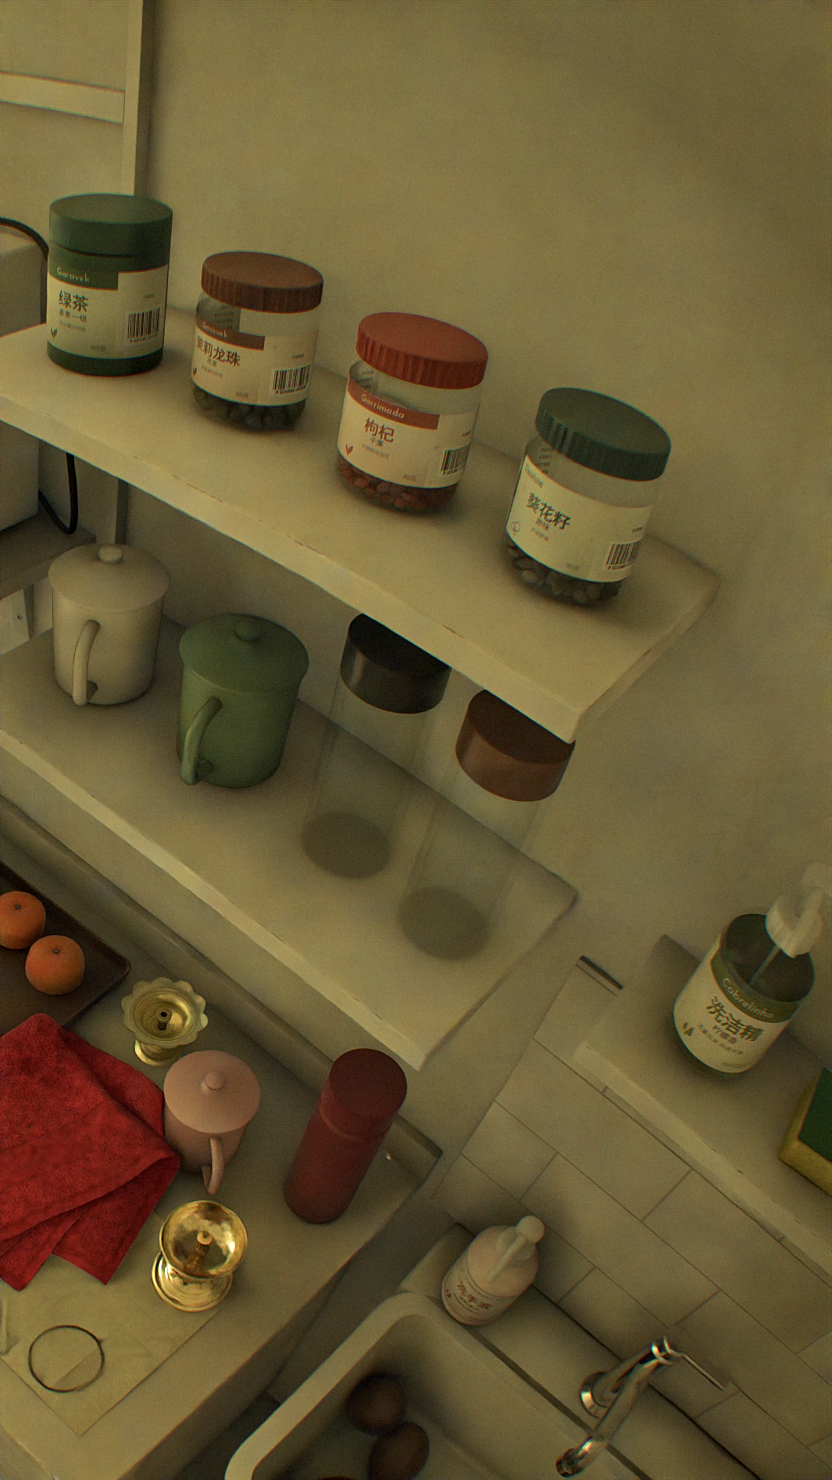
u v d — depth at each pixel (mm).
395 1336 1073
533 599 526
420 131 520
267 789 831
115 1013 1229
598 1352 1018
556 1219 983
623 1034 680
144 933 1259
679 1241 864
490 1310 1002
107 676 854
